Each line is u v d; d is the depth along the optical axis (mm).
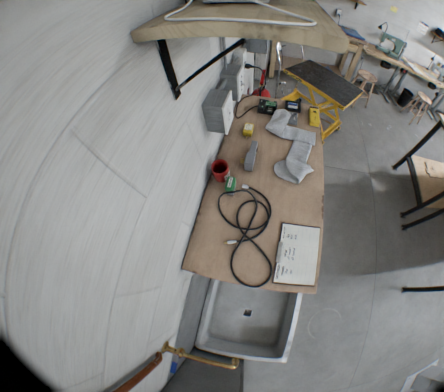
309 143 746
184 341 504
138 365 172
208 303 844
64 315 78
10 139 59
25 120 73
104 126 178
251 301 998
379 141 1920
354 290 1029
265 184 654
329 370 594
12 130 61
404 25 1617
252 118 847
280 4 232
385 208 1428
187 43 325
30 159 83
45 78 85
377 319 820
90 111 151
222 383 356
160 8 208
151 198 308
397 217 1359
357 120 2119
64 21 80
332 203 1496
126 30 165
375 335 723
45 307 57
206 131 563
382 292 966
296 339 835
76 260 129
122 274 215
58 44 85
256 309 961
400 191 1520
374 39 2035
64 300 89
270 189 642
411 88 2425
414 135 2006
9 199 57
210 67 483
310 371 620
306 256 499
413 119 2042
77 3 82
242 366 542
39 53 69
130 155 237
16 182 66
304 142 751
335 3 1803
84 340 84
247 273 476
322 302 1007
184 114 393
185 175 456
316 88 1443
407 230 1264
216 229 558
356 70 2601
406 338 583
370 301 941
